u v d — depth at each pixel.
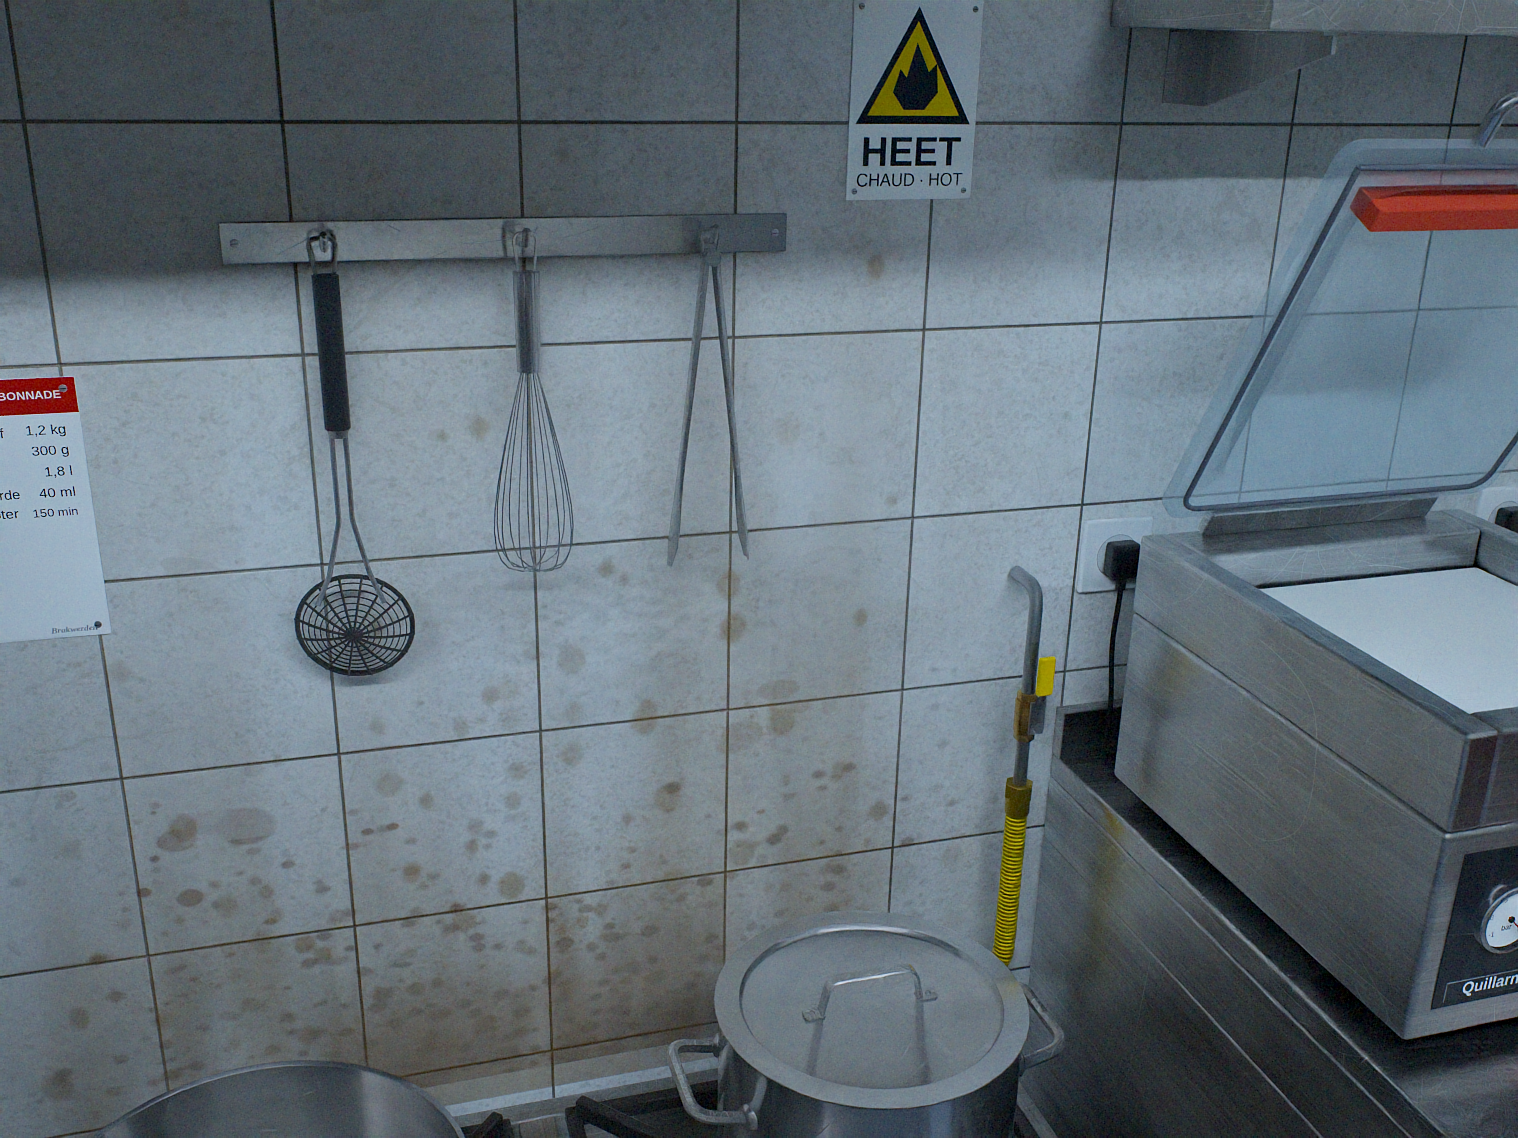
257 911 1.482
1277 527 1.533
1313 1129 1.283
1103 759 1.677
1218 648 1.395
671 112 1.331
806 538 1.519
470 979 1.583
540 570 1.392
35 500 1.284
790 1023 1.322
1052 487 1.584
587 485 1.429
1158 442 1.604
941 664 1.621
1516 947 1.175
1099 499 1.607
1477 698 1.249
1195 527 1.658
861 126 1.384
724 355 1.387
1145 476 1.615
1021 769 1.626
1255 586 1.490
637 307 1.383
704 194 1.365
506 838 1.537
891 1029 1.317
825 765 1.622
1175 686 1.472
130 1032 1.487
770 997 1.357
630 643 1.501
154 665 1.366
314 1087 1.405
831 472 1.501
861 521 1.531
